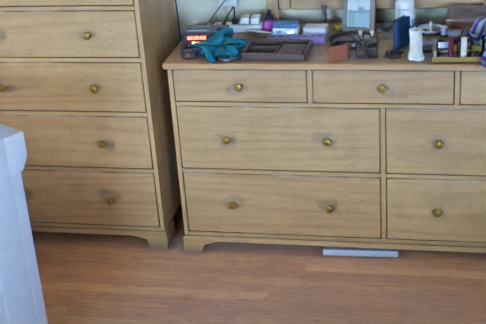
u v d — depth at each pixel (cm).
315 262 399.4
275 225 401.1
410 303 368.5
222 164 394.1
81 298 387.7
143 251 417.3
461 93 361.3
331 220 394.9
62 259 416.1
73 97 397.3
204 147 392.5
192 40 390.8
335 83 369.7
